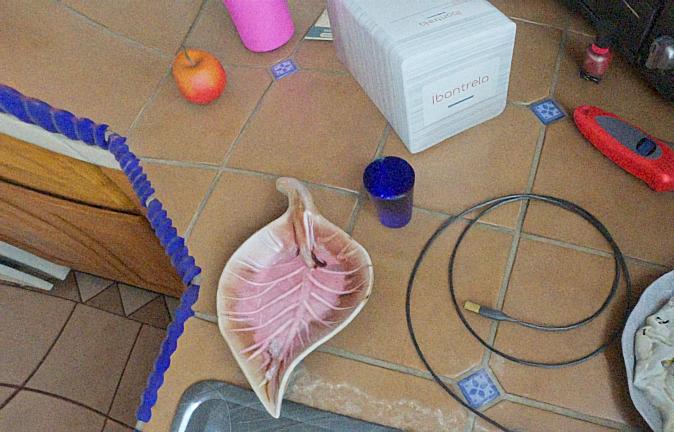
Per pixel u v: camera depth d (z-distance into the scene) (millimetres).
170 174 475
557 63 528
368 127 490
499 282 437
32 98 498
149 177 474
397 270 440
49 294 1427
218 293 399
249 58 530
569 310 430
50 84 509
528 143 486
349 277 423
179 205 461
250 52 534
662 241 452
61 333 1385
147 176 475
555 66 526
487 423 398
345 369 410
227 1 471
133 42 539
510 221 457
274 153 480
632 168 464
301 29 546
